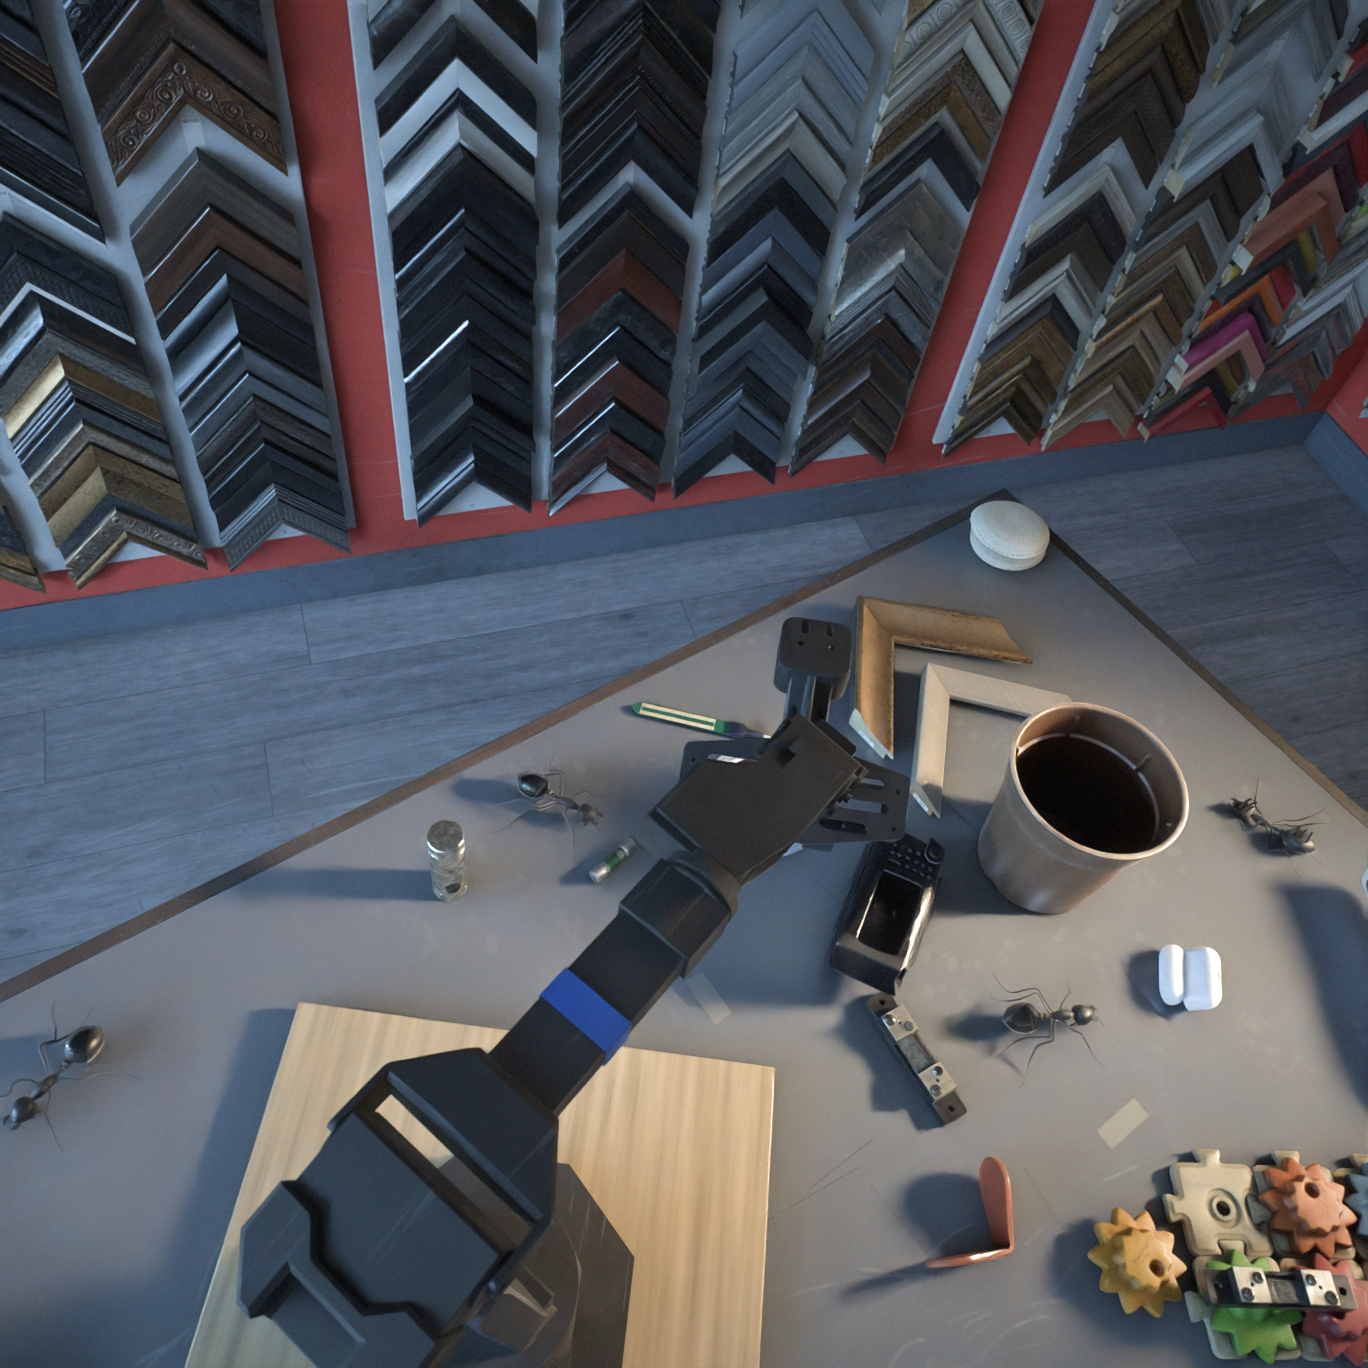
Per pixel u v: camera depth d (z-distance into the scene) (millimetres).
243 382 1842
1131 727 1082
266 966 1008
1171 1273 928
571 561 2476
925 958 1086
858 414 2347
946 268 2124
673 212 1870
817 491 2549
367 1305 473
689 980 1046
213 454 1932
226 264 1681
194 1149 915
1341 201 2316
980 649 1298
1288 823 1228
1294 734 2424
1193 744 1277
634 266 1900
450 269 1792
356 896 1057
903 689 1275
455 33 1519
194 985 991
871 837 751
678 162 1776
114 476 1911
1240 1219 967
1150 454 2835
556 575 2448
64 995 974
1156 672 1334
